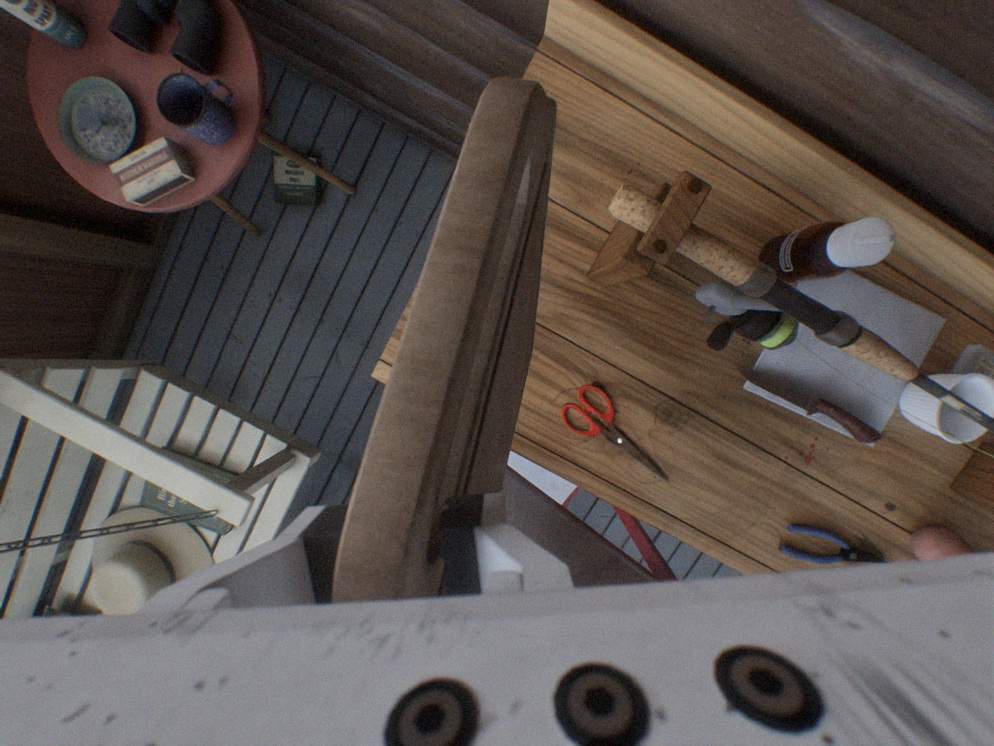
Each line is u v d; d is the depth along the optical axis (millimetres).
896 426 557
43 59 718
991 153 373
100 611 1037
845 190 466
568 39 472
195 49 673
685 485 574
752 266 347
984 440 558
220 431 959
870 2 314
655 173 511
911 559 587
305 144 1259
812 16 353
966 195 421
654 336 543
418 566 79
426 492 74
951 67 328
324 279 1322
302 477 964
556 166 512
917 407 513
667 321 539
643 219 344
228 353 1363
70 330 1218
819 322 356
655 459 569
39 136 911
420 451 74
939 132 380
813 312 354
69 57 717
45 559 952
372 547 71
